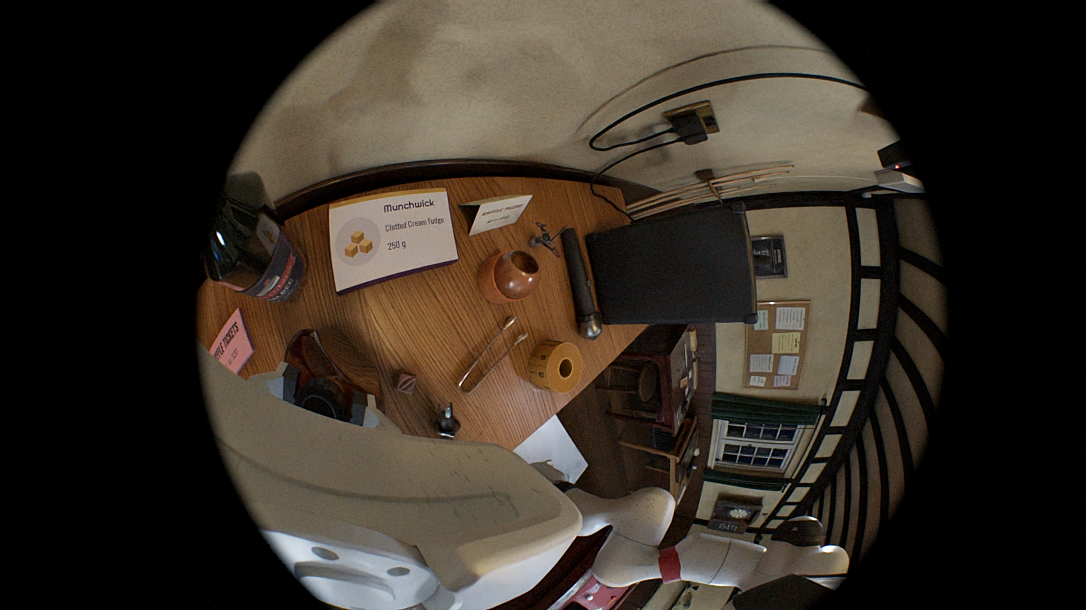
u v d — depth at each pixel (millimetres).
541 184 440
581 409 1926
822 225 1002
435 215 253
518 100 189
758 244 1463
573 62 136
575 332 513
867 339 873
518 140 293
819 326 1276
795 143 281
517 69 132
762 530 2088
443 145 229
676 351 1588
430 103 136
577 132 310
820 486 1246
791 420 1546
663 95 208
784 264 1356
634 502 375
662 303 458
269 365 101
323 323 173
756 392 1886
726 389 2117
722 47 78
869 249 689
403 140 174
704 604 1214
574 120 268
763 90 133
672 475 2055
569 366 433
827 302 1169
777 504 1858
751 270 326
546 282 452
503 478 85
